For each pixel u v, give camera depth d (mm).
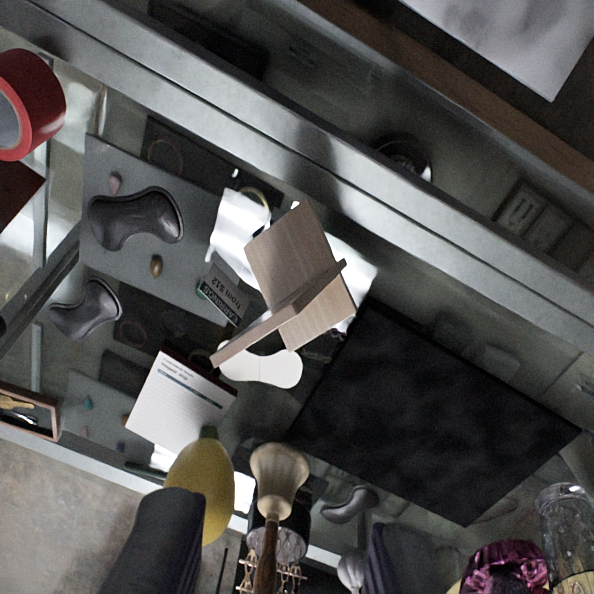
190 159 836
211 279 404
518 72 356
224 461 471
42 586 3232
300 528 584
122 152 598
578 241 849
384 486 555
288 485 525
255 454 548
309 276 374
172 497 84
